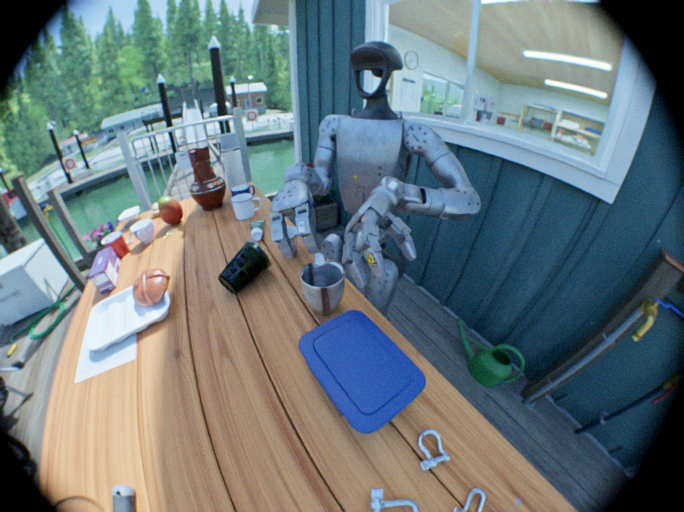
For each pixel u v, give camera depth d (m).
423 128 0.420
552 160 0.594
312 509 0.191
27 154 23.569
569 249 0.655
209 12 38.955
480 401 0.892
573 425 0.656
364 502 0.198
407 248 0.361
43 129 26.213
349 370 0.283
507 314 1.013
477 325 1.218
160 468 0.203
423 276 1.530
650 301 0.299
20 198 0.756
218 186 0.853
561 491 0.434
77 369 0.292
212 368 0.353
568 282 0.686
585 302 0.626
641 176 0.331
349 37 1.176
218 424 0.275
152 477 0.189
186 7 35.393
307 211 0.397
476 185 0.966
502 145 0.751
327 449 0.258
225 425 0.276
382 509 0.189
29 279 1.005
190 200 1.031
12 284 0.890
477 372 0.965
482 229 1.021
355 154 0.529
